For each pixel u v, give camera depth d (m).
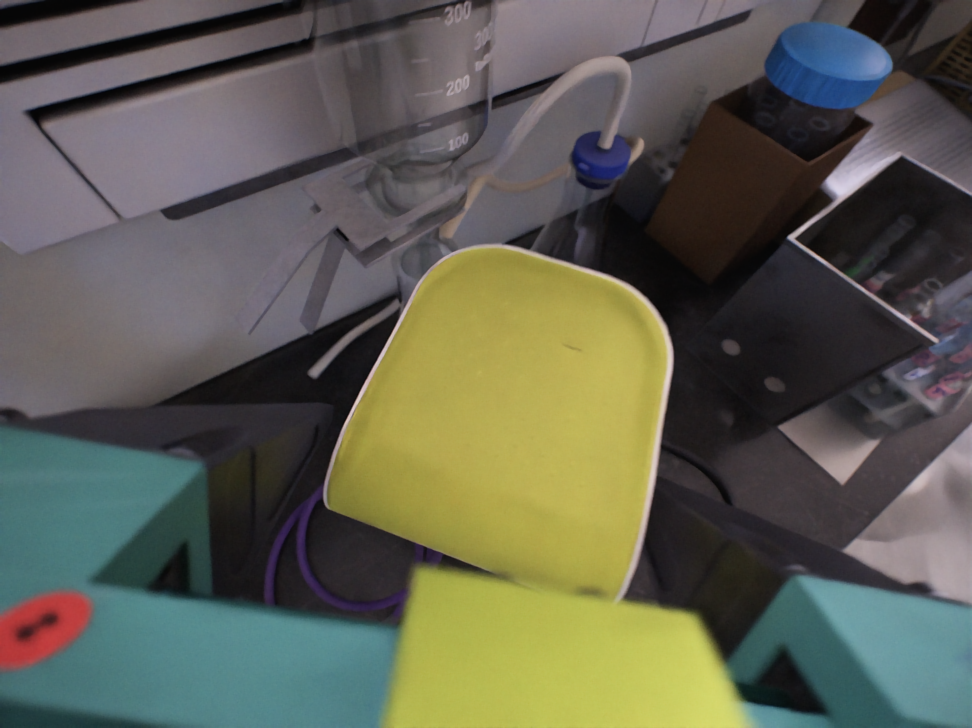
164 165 0.201
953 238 0.441
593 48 0.287
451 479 0.111
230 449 0.072
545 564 0.109
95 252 0.325
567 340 0.124
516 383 0.119
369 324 0.528
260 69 0.193
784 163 0.441
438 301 0.126
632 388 0.118
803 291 0.390
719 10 0.328
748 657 0.073
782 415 0.482
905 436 0.502
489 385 0.119
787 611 0.067
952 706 0.052
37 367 0.370
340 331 0.532
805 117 0.509
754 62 0.618
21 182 0.177
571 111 0.490
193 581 0.064
